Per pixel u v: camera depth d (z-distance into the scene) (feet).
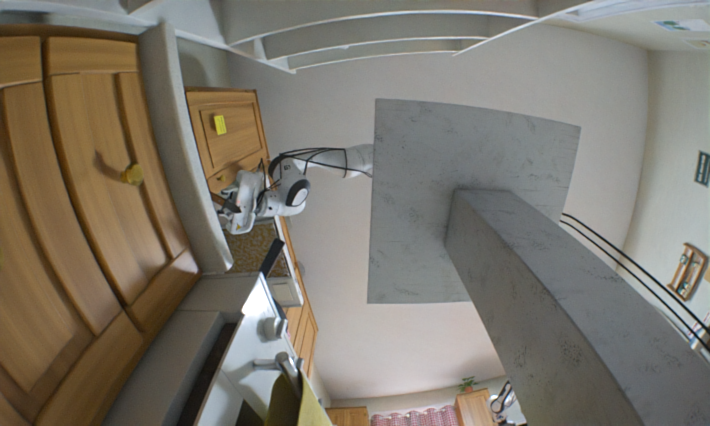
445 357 9.507
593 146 6.130
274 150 6.270
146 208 1.041
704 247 3.780
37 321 0.392
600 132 5.943
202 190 1.332
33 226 0.439
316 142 6.215
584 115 5.779
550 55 5.193
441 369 9.853
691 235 4.323
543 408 0.458
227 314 1.188
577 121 5.865
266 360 1.131
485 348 9.400
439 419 8.994
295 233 7.195
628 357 0.320
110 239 0.781
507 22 2.002
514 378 0.612
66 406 0.380
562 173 1.205
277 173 2.849
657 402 0.211
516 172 1.208
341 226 7.118
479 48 5.268
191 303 1.243
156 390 0.729
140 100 0.957
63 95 0.523
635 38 3.976
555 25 4.789
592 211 6.996
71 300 0.554
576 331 0.420
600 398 0.306
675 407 0.182
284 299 4.716
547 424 0.425
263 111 5.875
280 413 1.092
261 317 1.374
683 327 4.286
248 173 2.449
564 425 0.372
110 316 0.710
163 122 1.127
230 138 3.664
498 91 5.676
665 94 4.523
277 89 5.677
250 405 0.992
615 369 0.307
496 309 0.781
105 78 0.739
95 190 0.719
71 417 0.378
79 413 0.417
